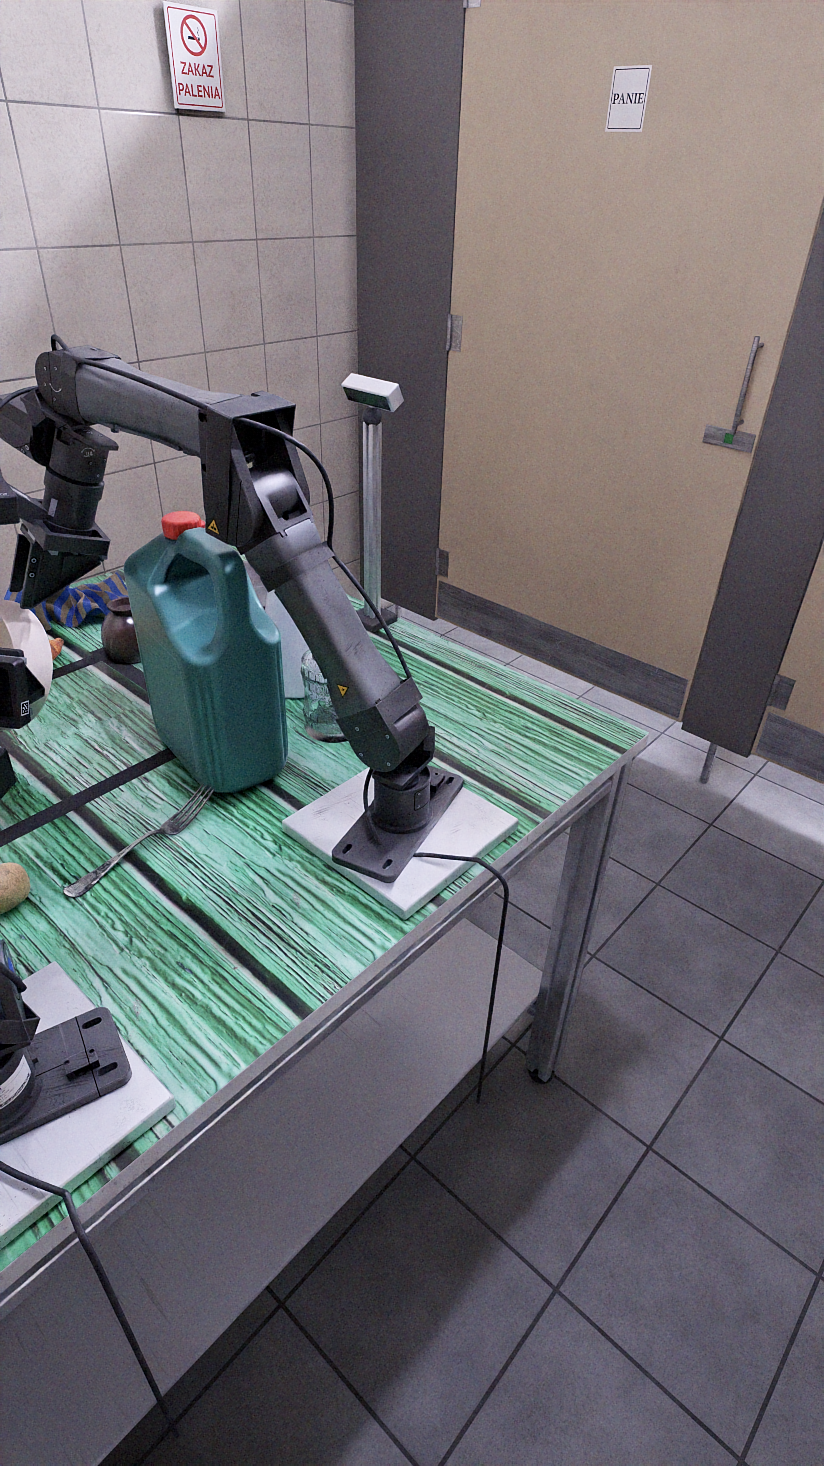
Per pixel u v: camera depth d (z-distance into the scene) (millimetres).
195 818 910
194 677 837
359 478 2704
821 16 1432
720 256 1699
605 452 2063
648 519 2060
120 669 1168
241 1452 1074
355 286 2393
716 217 1673
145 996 715
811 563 1835
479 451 2327
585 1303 1228
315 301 2308
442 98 1961
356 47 2057
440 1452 1080
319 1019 722
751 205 1623
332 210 2228
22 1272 554
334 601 784
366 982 761
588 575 2253
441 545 2581
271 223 2107
